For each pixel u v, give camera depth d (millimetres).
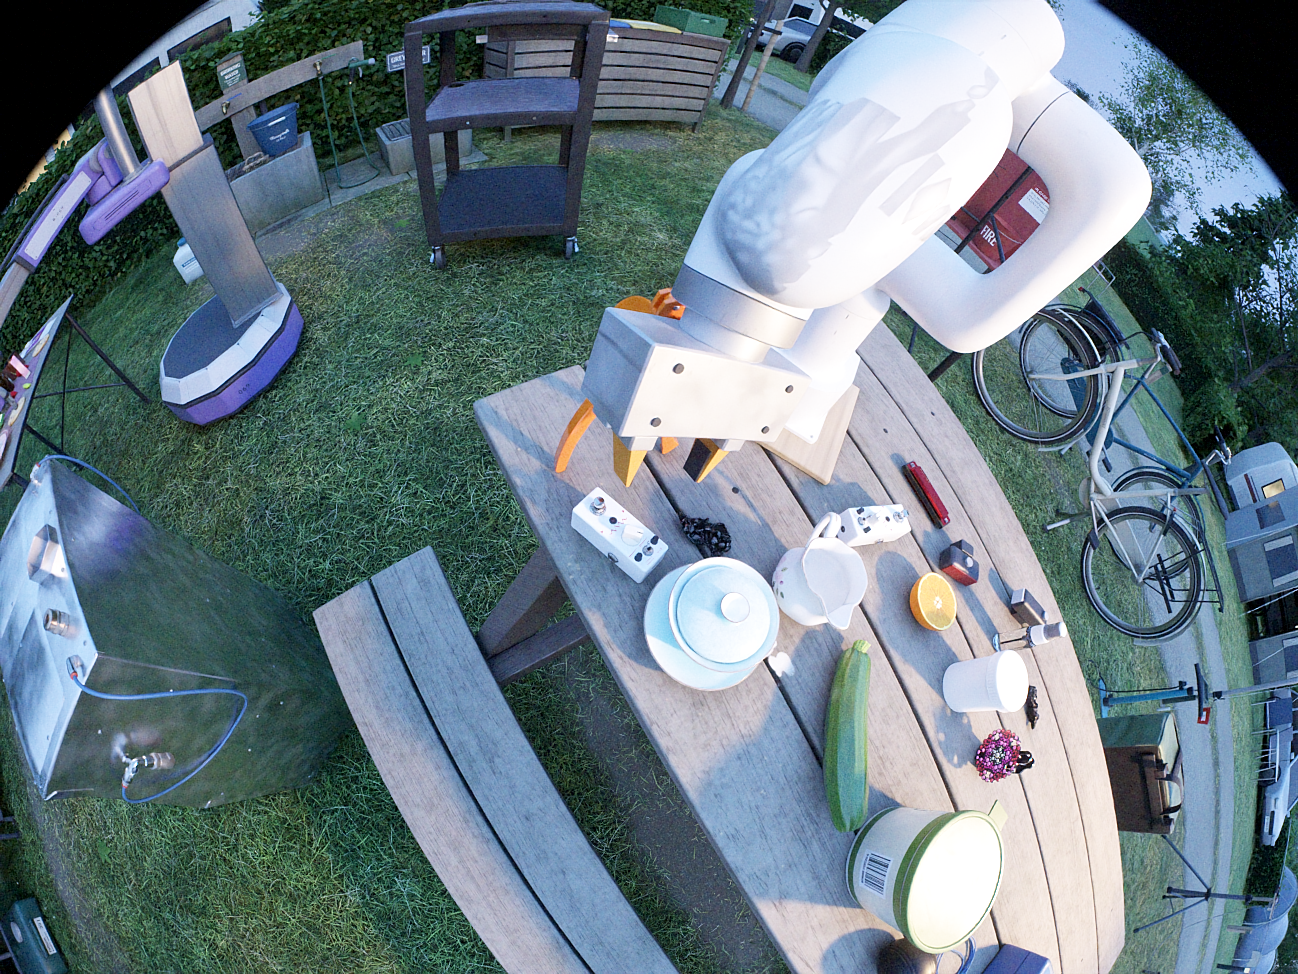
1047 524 1723
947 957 433
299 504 1048
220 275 646
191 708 408
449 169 1180
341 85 819
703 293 185
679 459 473
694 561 455
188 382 795
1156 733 569
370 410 1148
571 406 461
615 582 434
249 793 668
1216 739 2226
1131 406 2832
